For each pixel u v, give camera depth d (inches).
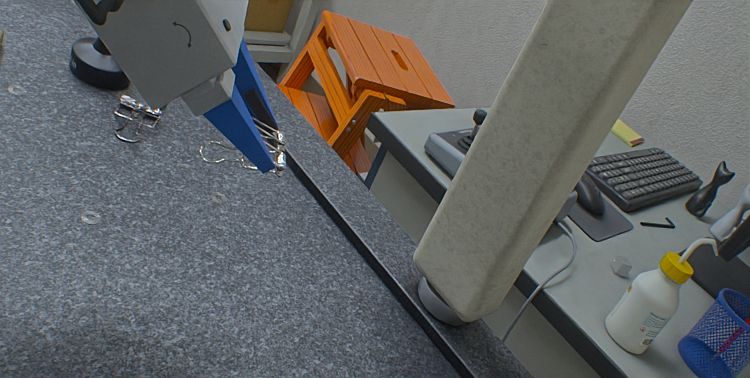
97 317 17.81
